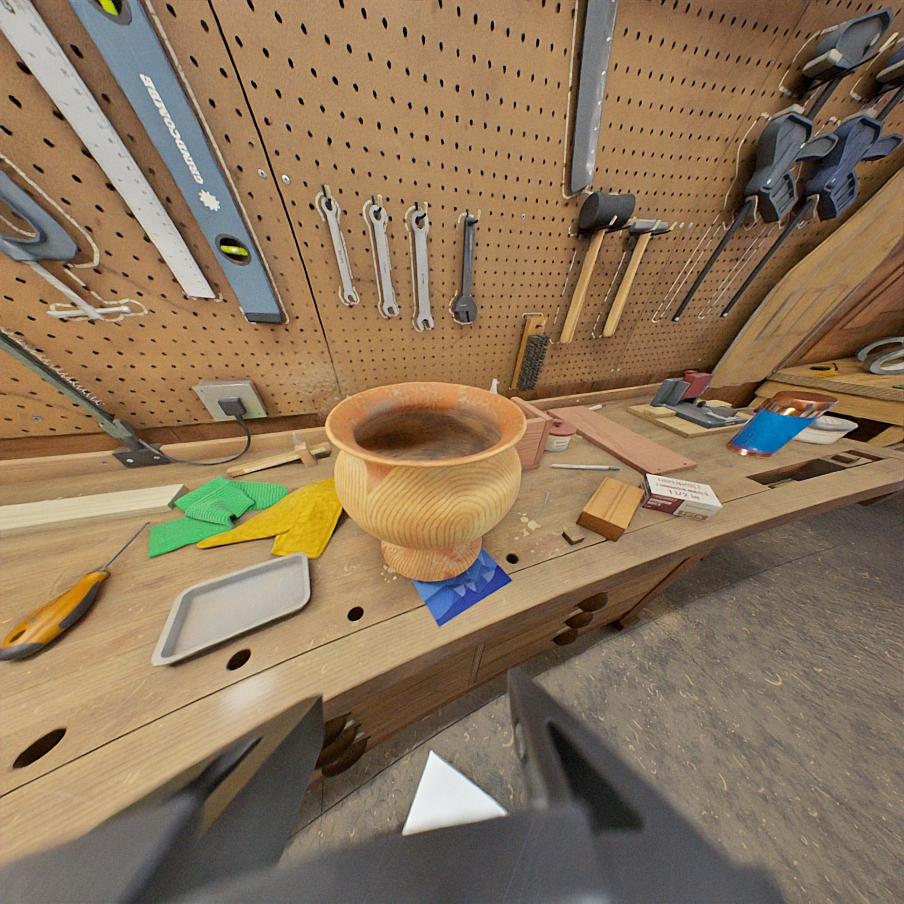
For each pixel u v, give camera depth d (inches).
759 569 56.87
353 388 28.27
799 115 26.98
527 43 19.99
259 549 18.27
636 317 35.92
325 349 25.21
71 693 12.99
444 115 20.01
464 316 27.06
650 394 44.97
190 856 1.98
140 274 19.40
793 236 37.20
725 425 34.35
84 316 19.83
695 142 26.77
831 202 33.44
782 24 24.93
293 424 29.33
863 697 42.53
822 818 34.33
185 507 20.74
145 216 17.86
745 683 41.86
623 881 2.25
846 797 35.65
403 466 8.83
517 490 12.53
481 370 32.39
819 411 26.40
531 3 19.38
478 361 31.51
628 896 2.20
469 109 20.30
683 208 29.73
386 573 17.04
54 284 17.96
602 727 36.82
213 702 12.43
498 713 37.06
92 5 14.77
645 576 31.63
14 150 16.51
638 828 2.56
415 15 18.00
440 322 27.35
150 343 21.38
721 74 24.94
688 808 33.27
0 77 15.70
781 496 24.88
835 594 54.02
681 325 39.71
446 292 25.92
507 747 34.96
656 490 21.89
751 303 42.00
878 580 57.22
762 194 29.90
